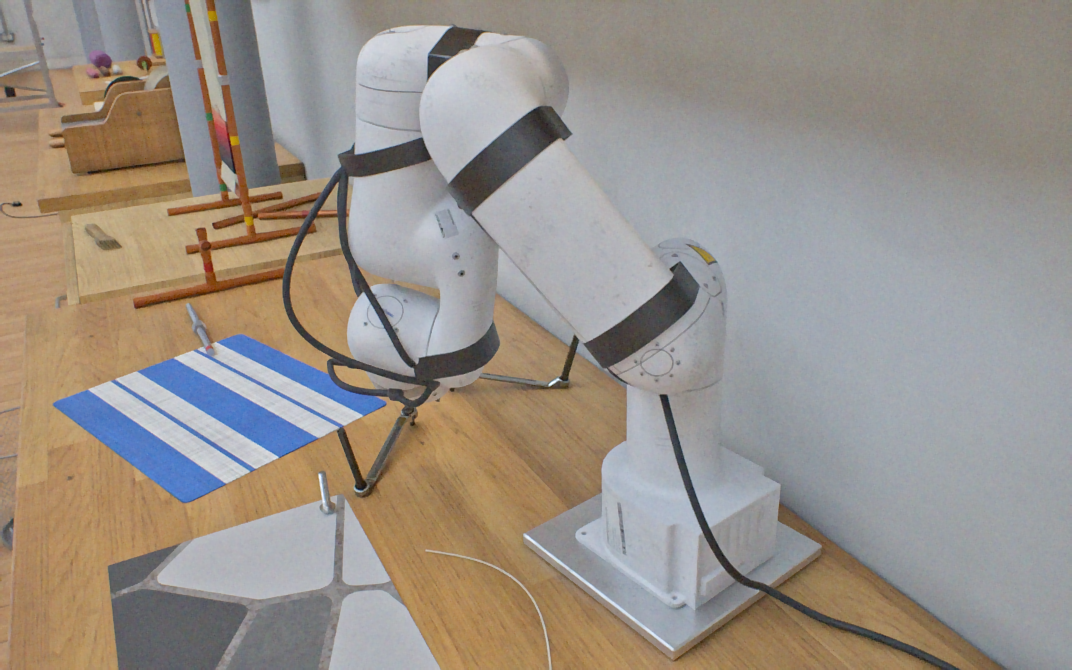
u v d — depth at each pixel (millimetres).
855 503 771
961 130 596
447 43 632
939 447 673
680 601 713
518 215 555
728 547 715
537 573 777
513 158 543
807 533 815
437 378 743
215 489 916
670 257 648
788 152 749
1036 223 562
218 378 1152
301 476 933
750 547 738
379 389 801
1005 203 578
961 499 665
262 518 864
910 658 672
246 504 890
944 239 627
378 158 668
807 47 703
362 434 1009
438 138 555
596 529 804
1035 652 636
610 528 759
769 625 709
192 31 1775
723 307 635
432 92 551
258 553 814
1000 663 667
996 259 594
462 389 1102
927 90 612
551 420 1023
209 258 1425
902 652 677
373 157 669
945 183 616
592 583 744
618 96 966
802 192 744
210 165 2112
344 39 1863
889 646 683
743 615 720
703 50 819
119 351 1245
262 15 2556
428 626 722
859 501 766
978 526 657
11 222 4879
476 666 680
